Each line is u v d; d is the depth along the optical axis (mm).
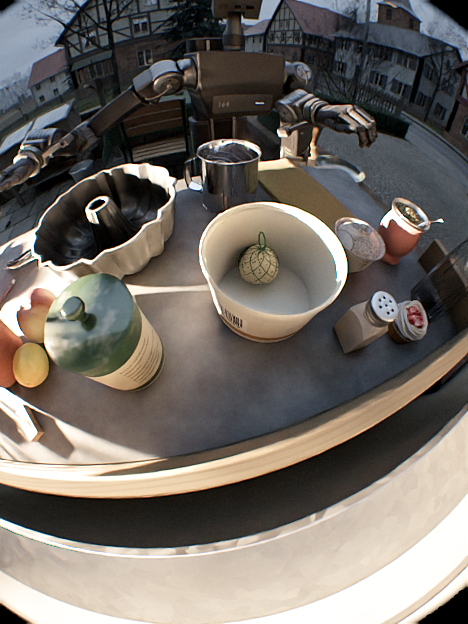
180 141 1480
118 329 180
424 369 176
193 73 387
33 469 161
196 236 399
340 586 71
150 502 357
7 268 357
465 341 178
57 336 177
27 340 310
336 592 67
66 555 87
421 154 2998
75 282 204
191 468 148
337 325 300
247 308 209
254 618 59
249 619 58
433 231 1690
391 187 2020
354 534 104
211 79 413
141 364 227
